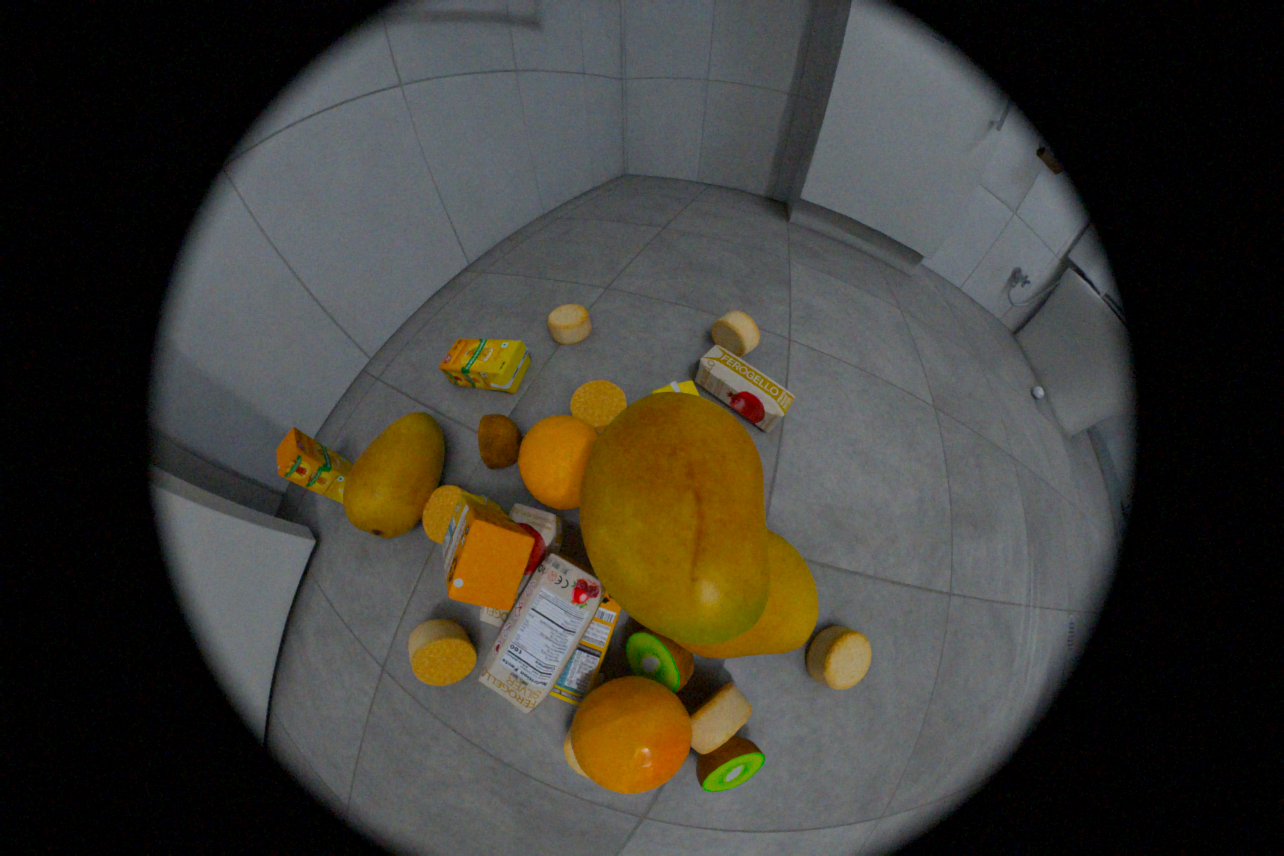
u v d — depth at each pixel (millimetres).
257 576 105
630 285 414
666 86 506
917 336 395
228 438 125
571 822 91
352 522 160
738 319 292
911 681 138
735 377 263
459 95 220
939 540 212
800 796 95
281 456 149
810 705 149
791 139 540
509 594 137
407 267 350
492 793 99
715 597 88
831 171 422
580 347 344
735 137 608
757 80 406
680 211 607
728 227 559
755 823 84
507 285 427
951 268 570
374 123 145
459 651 152
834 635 166
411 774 89
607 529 113
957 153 195
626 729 96
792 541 229
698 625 86
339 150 130
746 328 290
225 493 119
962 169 215
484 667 117
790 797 96
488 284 434
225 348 102
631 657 170
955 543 206
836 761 110
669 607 90
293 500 223
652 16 278
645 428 135
